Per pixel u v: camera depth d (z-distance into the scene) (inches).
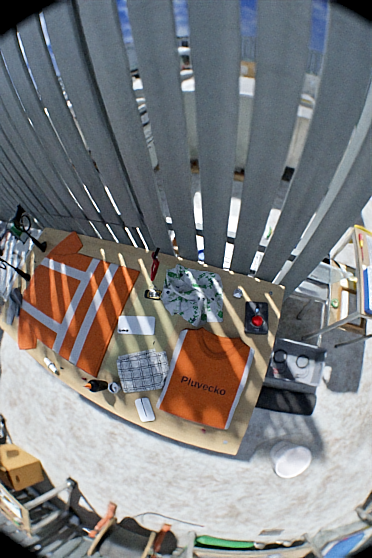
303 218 19.88
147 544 18.63
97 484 39.40
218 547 23.15
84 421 50.85
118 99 12.29
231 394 25.32
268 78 8.15
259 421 49.81
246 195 20.23
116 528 22.92
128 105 12.95
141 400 27.08
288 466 38.25
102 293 35.08
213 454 46.11
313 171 14.24
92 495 36.38
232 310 32.77
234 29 4.77
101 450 46.40
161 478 42.38
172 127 14.84
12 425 46.04
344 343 51.40
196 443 24.24
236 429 24.88
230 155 16.24
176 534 28.75
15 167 23.43
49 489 33.71
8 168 23.77
